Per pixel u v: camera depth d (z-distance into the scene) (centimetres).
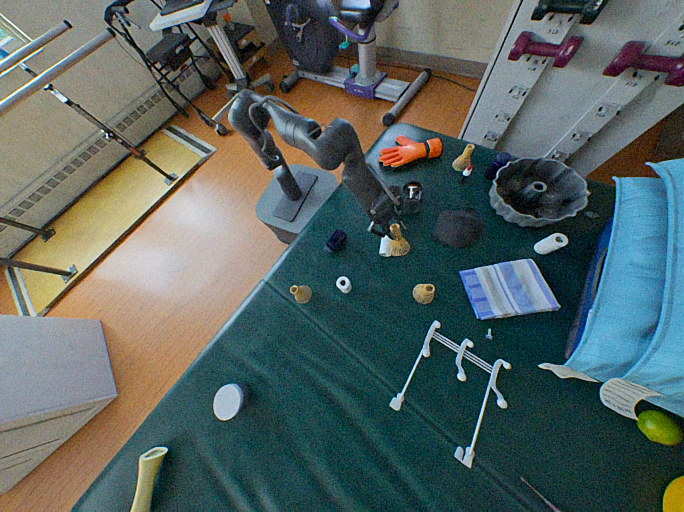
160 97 222.3
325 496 55.7
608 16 63.7
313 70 201.4
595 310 45.3
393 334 67.2
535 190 66.2
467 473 52.1
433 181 86.0
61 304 166.2
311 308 75.4
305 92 212.6
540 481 49.2
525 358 58.4
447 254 73.5
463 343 61.3
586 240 66.7
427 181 86.5
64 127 188.6
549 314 61.2
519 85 86.4
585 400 52.9
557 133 93.1
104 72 190.5
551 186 73.1
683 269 36.9
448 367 61.0
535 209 71.7
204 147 206.9
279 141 191.2
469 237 72.0
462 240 72.7
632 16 61.4
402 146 93.7
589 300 56.0
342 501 54.5
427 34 172.2
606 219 67.9
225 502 59.4
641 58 63.1
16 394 97.5
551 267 65.8
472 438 54.3
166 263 161.6
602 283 46.9
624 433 49.5
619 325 40.9
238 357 73.8
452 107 166.7
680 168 44.0
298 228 114.7
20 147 176.3
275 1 168.8
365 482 54.9
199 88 244.3
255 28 228.2
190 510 59.9
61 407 106.0
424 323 66.6
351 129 40.8
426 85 182.3
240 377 71.0
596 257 60.8
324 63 187.4
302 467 58.8
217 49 223.6
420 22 168.9
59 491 114.5
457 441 54.6
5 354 103.7
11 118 166.6
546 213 71.5
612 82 73.0
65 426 115.7
